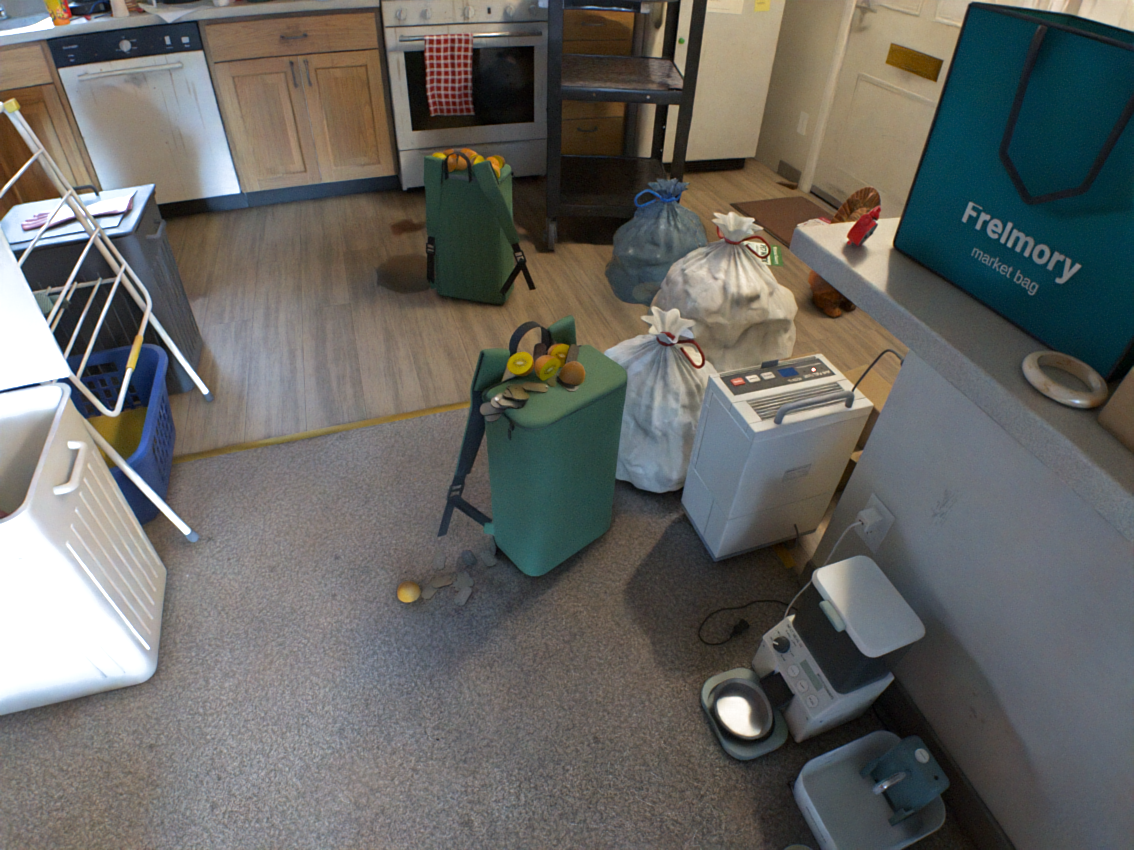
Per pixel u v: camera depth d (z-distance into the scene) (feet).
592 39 9.776
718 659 4.473
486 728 4.044
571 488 4.431
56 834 3.344
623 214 8.835
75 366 5.479
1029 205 2.094
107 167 8.594
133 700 4.012
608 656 4.465
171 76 8.173
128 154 8.593
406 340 7.273
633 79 8.222
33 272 5.107
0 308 3.316
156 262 5.802
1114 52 1.690
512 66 10.942
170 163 8.884
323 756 3.847
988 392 2.029
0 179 8.116
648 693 4.268
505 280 7.704
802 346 7.514
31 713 3.869
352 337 7.282
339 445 5.946
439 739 3.974
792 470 4.484
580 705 4.188
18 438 3.768
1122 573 2.529
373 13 8.545
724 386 4.385
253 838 3.458
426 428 6.171
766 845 3.562
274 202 10.082
